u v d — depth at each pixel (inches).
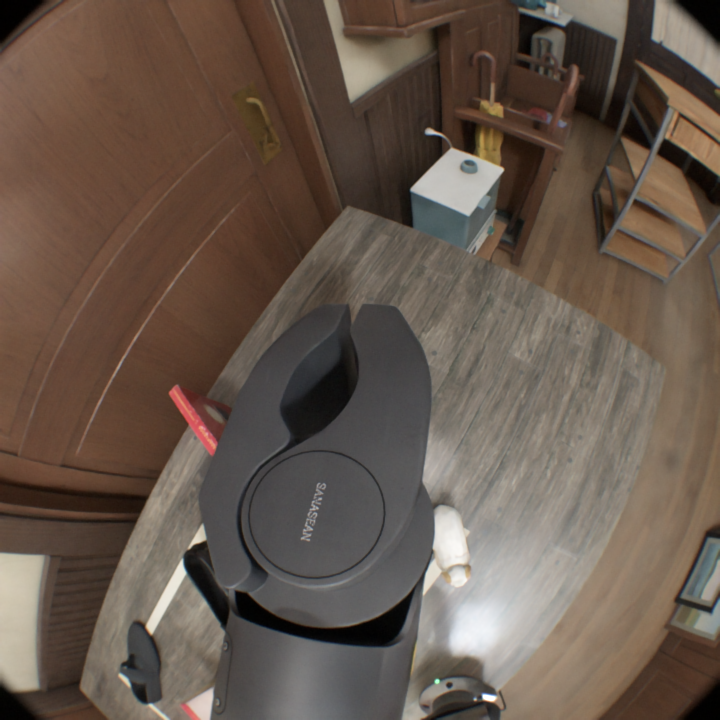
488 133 37.13
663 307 46.50
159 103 12.40
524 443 17.55
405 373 4.44
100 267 15.53
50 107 6.61
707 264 46.56
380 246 23.37
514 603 14.42
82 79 7.09
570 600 13.60
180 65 11.60
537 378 18.59
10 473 12.29
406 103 28.18
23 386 12.71
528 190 40.78
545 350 19.03
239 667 2.42
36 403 13.93
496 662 13.05
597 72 50.90
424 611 15.26
